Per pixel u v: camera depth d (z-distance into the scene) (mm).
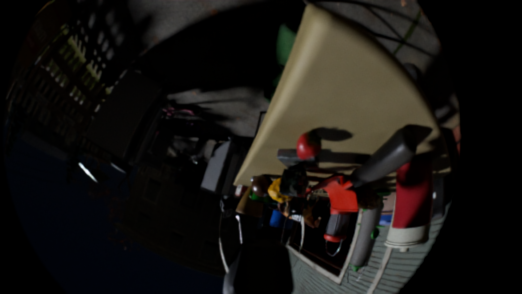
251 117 1473
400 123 55
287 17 492
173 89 1377
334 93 71
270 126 137
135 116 1006
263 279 55
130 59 1029
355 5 250
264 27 589
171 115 1822
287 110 104
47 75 458
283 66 560
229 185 1771
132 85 1033
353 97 66
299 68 69
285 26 441
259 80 975
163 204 6867
